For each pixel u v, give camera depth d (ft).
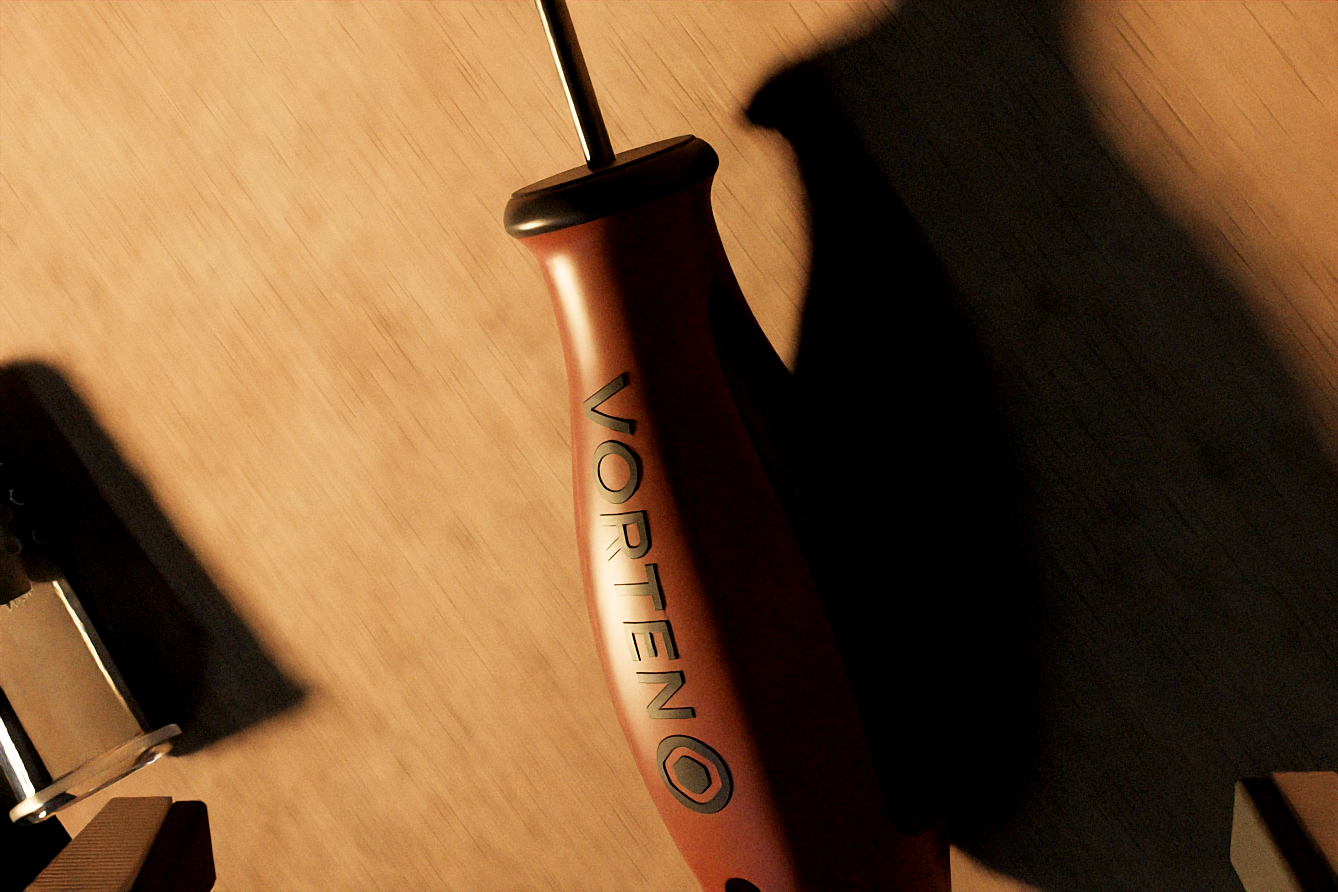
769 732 0.492
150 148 0.679
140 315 0.717
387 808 0.736
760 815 0.500
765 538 0.487
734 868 0.513
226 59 0.639
